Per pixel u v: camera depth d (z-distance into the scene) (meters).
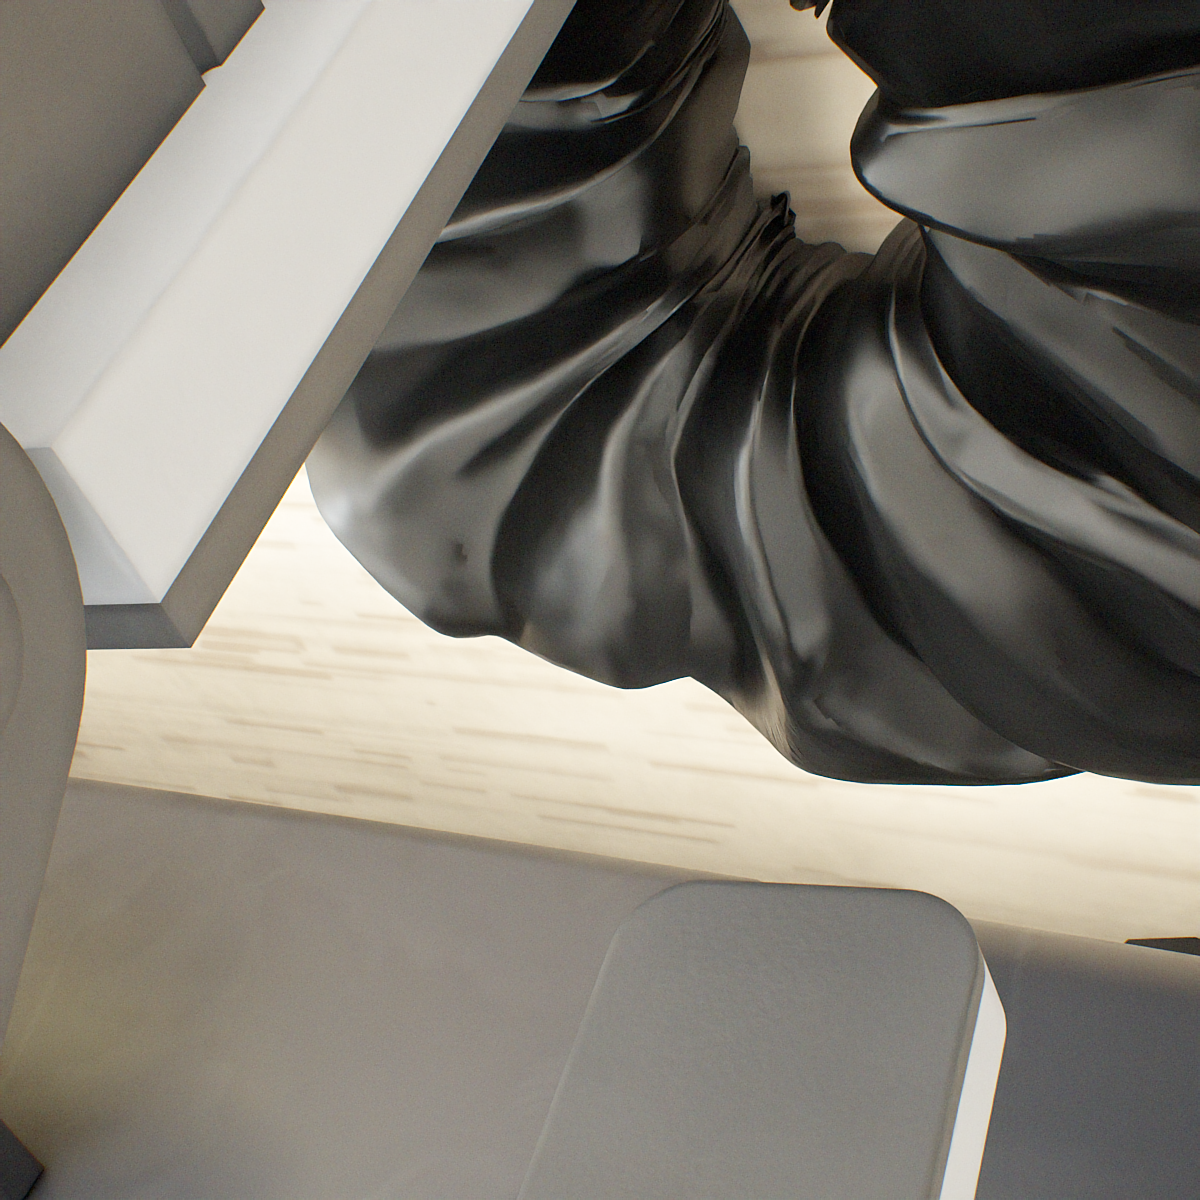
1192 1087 0.151
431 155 0.060
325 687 0.217
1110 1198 0.146
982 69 0.106
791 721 0.142
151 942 0.198
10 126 0.050
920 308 0.124
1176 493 0.116
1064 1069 0.155
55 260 0.052
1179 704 0.130
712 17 0.125
